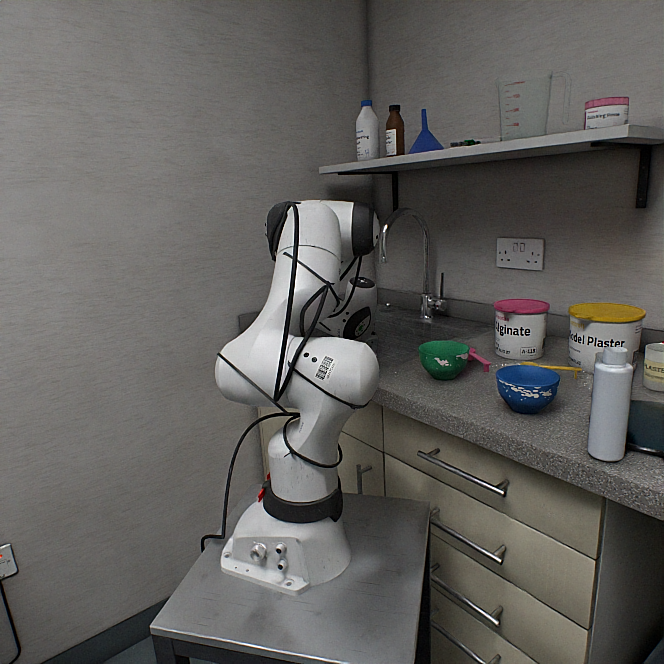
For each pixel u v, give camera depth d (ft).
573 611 2.735
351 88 5.487
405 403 3.299
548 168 4.197
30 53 3.641
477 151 3.676
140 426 4.650
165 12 4.170
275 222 2.989
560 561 2.739
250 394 2.397
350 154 5.632
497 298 4.860
